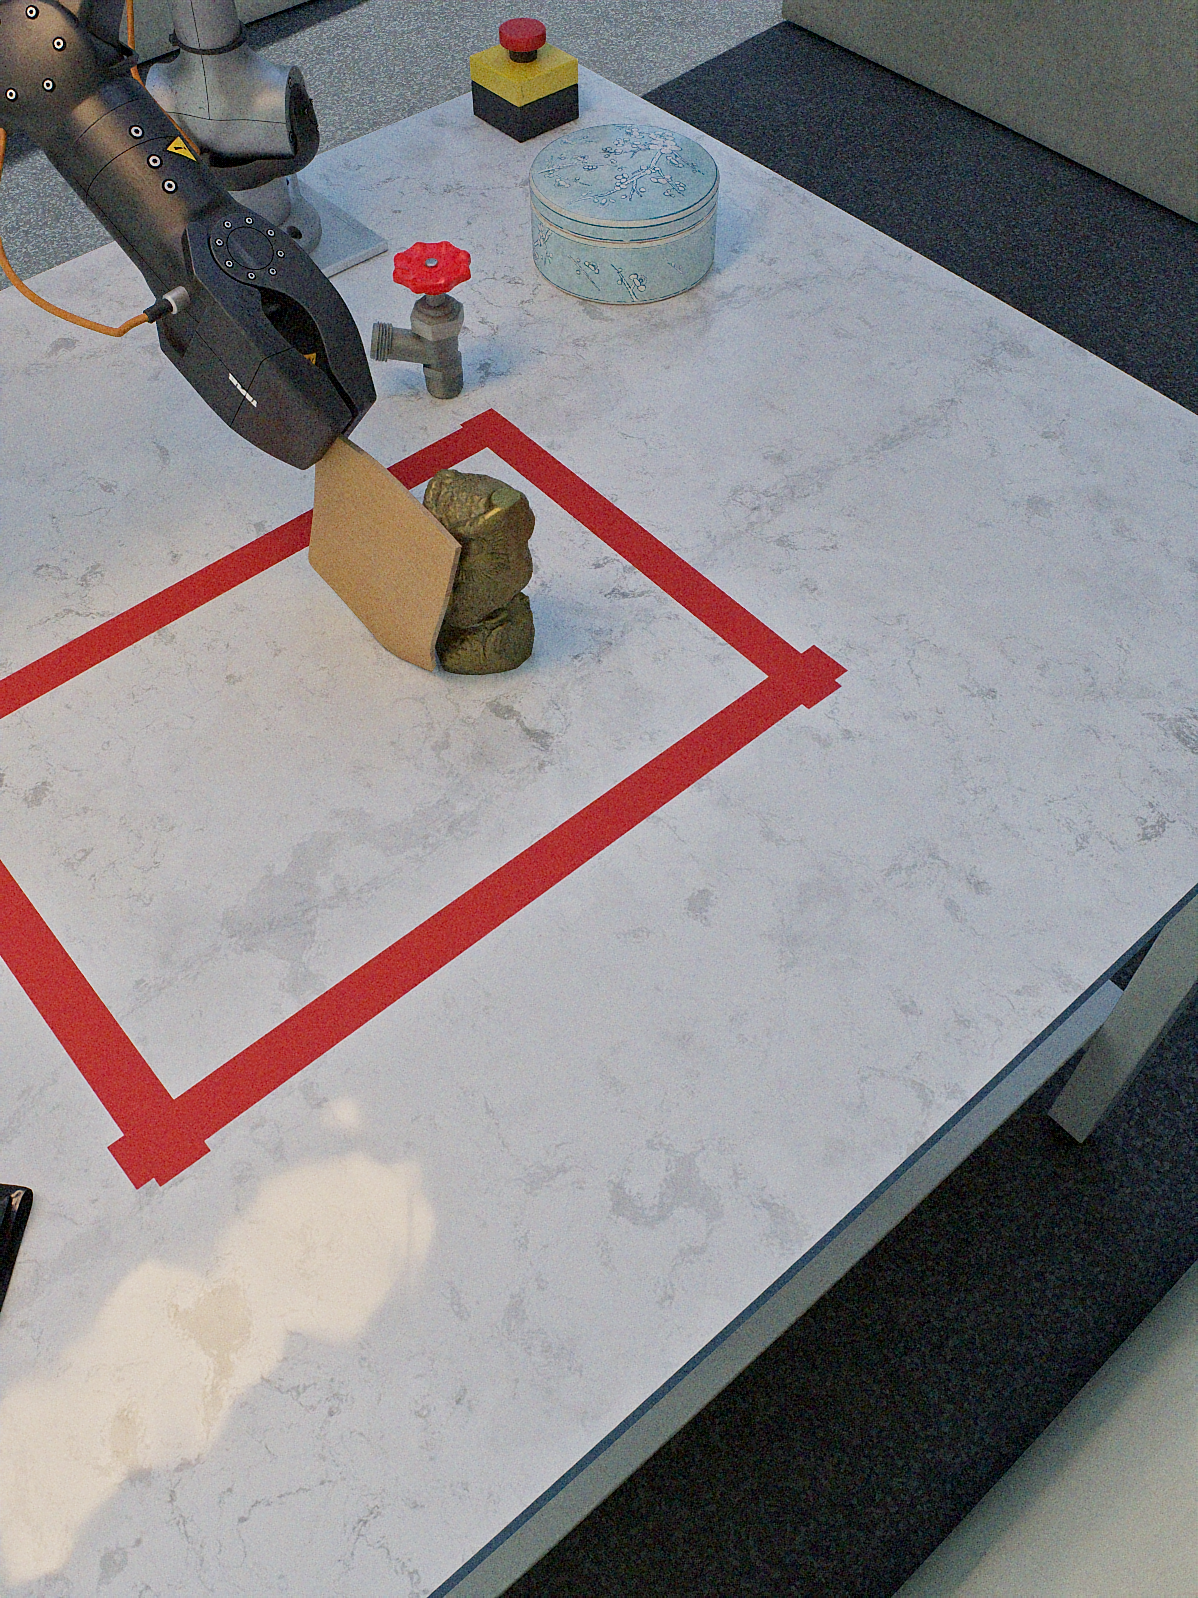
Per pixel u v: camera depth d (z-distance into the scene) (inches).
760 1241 25.03
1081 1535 21.36
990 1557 31.03
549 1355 23.86
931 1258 58.67
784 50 121.09
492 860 29.88
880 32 116.74
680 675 32.95
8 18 27.44
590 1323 24.18
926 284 42.31
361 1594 21.65
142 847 30.08
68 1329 24.07
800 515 36.19
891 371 39.76
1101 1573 17.06
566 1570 51.69
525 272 42.65
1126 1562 16.21
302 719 32.18
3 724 32.12
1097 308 98.40
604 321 41.14
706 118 113.93
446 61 119.91
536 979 28.19
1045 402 38.96
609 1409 23.33
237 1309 24.30
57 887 29.48
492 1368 23.73
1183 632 33.79
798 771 31.28
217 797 30.87
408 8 126.09
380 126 113.31
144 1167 25.82
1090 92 105.03
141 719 32.19
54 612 34.21
